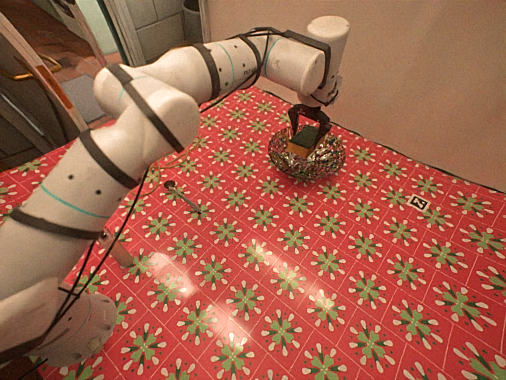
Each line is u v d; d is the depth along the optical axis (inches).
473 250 35.11
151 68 18.94
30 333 16.92
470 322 30.43
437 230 36.61
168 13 83.72
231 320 29.65
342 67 42.01
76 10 36.65
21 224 15.06
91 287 31.66
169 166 42.35
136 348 28.11
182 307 30.39
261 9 44.84
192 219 37.09
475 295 32.01
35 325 16.80
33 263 15.20
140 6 77.06
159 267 33.06
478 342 29.53
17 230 15.03
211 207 38.29
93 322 26.52
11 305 15.18
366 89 42.00
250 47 23.09
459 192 40.38
